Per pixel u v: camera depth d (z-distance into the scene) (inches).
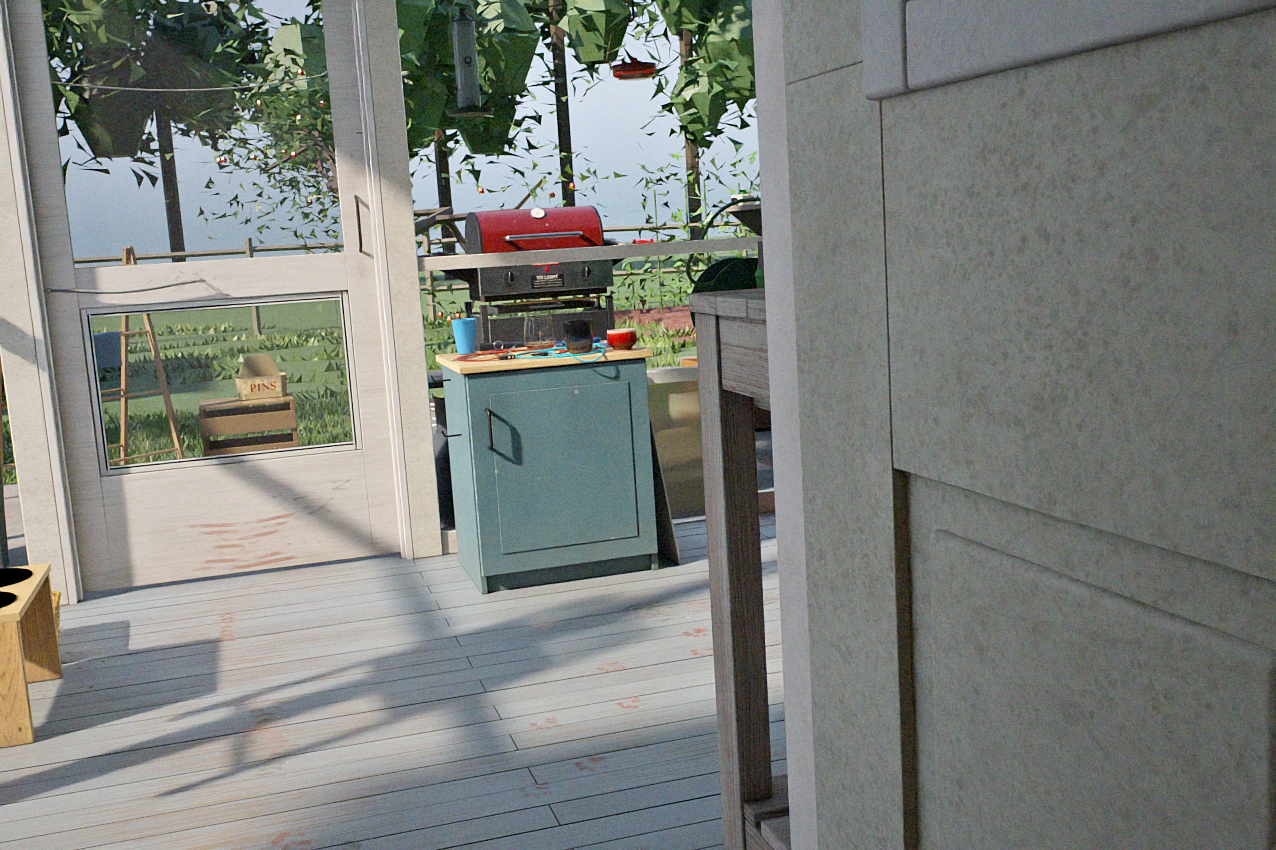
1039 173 21.76
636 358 137.64
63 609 138.97
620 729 95.91
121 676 115.24
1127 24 18.98
